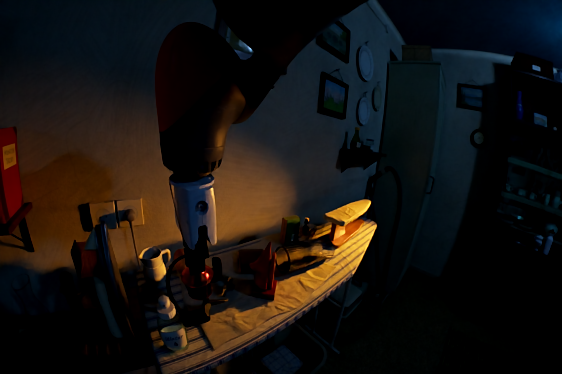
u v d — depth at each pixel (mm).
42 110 267
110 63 382
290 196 988
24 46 160
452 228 1621
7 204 166
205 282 337
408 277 1808
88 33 305
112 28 351
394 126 1507
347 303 1269
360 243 806
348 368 912
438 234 1741
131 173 499
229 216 774
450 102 1562
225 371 759
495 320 848
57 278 335
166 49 198
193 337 326
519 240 874
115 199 475
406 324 1210
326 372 895
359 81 1211
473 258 1351
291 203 1005
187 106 223
